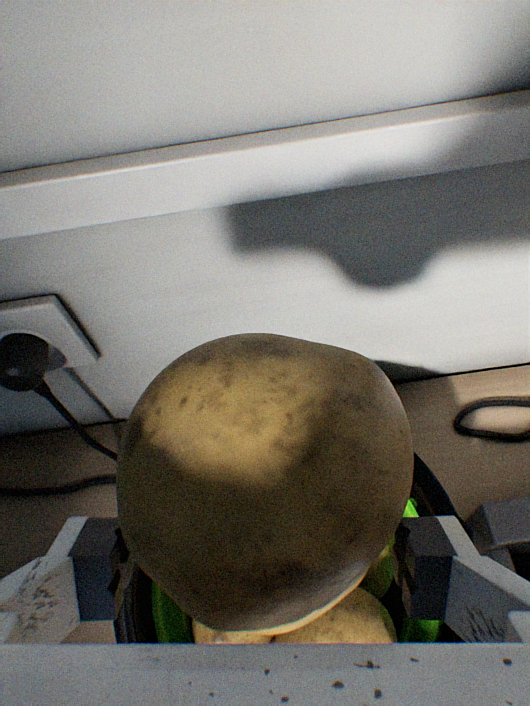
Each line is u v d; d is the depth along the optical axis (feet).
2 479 1.699
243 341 0.369
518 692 0.234
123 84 0.804
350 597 1.116
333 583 0.339
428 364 1.682
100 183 0.885
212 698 0.231
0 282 1.150
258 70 0.808
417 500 1.248
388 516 0.335
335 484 0.307
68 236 1.057
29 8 0.703
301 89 0.842
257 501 0.300
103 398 1.649
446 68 0.837
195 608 0.342
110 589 0.380
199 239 1.102
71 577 0.368
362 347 1.549
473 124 0.863
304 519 0.303
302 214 1.072
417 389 1.716
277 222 1.084
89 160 0.891
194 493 0.305
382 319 1.433
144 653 0.257
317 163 0.897
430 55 0.816
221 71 0.803
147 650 0.259
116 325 1.329
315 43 0.782
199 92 0.828
